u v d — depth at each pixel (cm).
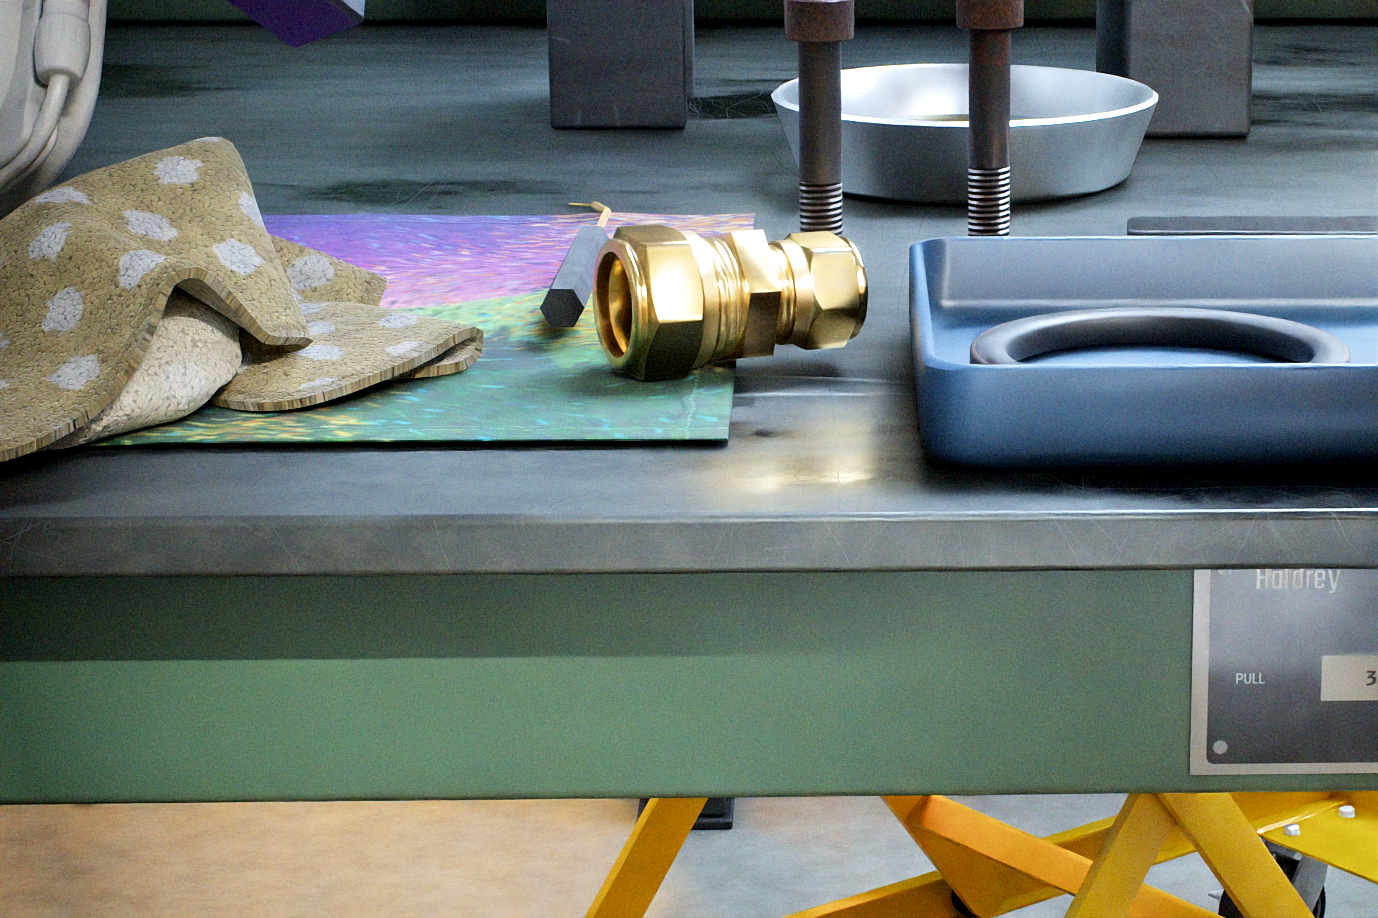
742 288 72.7
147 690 68.3
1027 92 101.6
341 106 109.6
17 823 275.0
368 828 274.3
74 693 68.2
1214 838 185.3
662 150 101.9
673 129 105.6
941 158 92.3
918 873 265.5
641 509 64.0
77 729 68.4
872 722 69.1
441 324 73.4
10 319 68.7
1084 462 66.4
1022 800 281.1
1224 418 66.1
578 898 260.3
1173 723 69.3
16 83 72.4
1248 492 65.3
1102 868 181.4
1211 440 66.2
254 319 69.4
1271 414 66.2
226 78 115.2
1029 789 69.6
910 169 92.7
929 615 68.5
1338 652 69.0
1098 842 235.9
